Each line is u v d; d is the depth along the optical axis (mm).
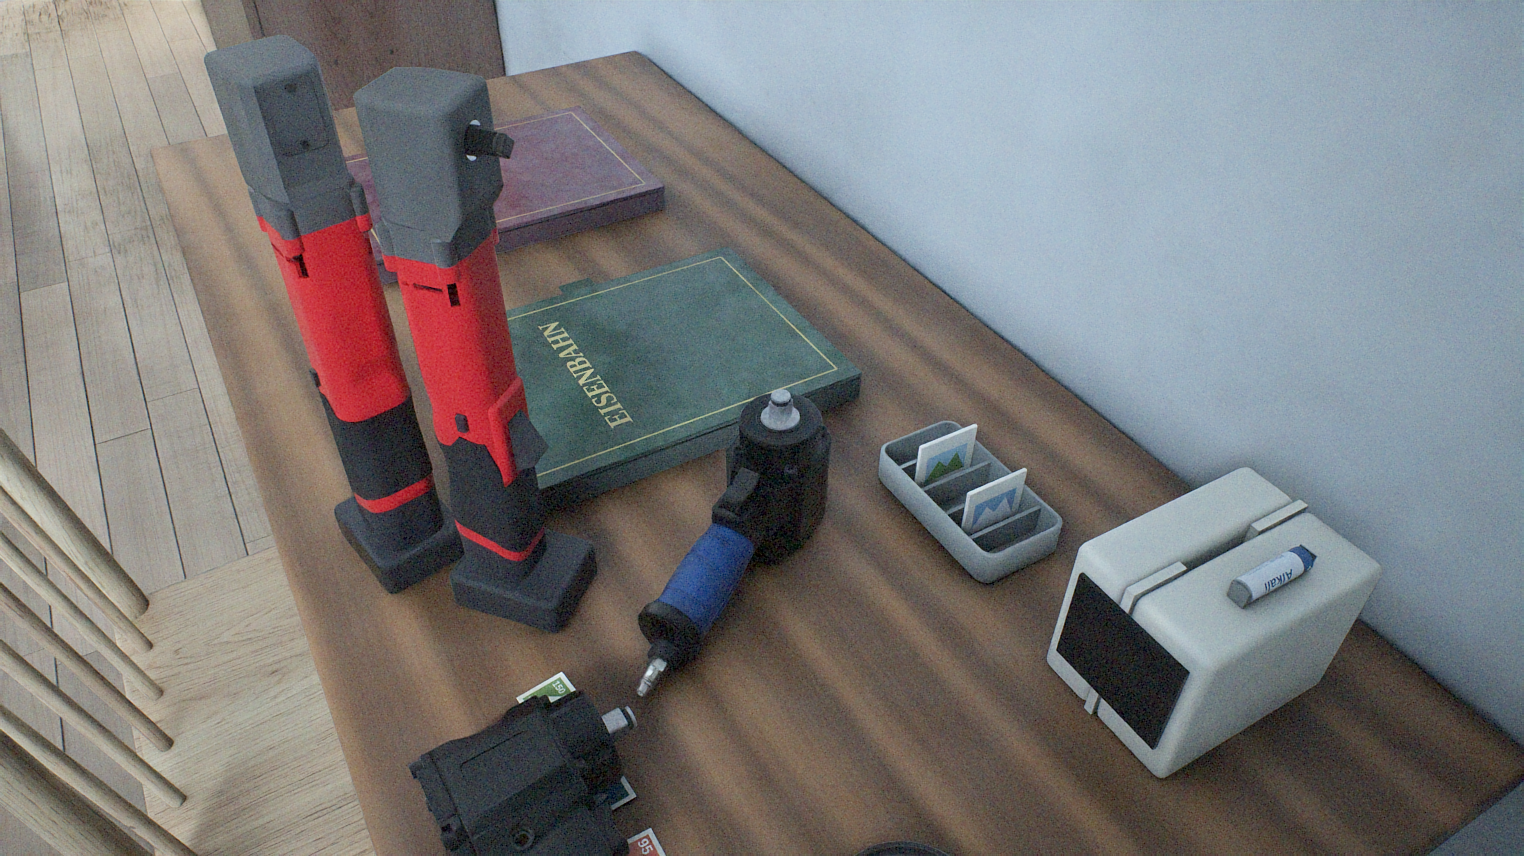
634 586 725
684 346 888
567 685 662
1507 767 624
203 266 1026
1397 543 680
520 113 1290
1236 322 734
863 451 831
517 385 616
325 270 573
